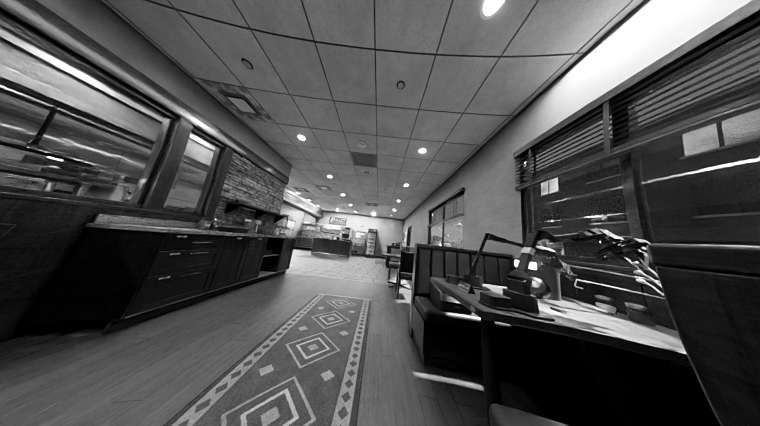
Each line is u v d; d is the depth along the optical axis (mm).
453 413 1060
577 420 1228
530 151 1818
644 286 1090
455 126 2435
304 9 1462
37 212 1558
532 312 777
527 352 1383
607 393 1219
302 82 2055
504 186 2191
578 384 1348
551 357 1380
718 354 279
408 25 1448
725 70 1016
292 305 2225
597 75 1464
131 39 1896
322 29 1549
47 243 1604
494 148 2499
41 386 1172
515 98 1963
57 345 1479
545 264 1146
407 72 1784
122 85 1856
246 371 1177
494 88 1867
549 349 1388
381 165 3874
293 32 1607
